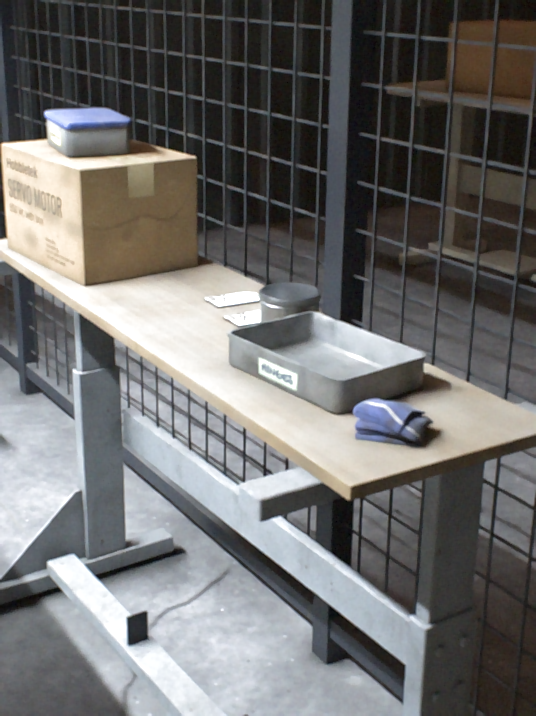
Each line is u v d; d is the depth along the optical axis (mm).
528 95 4060
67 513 2215
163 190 1783
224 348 1478
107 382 2160
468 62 4214
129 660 1909
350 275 1769
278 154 5347
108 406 2178
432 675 1358
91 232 1724
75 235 1735
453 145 4666
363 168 1718
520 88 4078
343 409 1264
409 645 1359
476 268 1517
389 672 1852
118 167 1720
